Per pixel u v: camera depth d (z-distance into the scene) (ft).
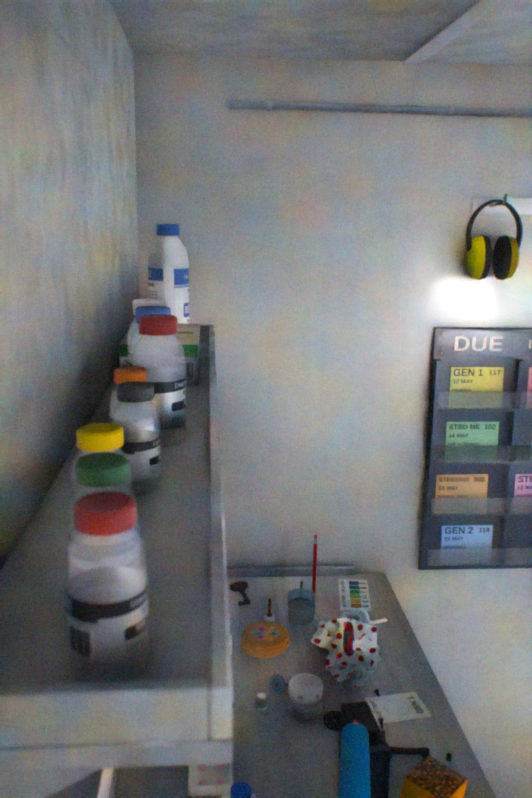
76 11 3.034
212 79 5.391
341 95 5.480
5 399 1.962
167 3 4.089
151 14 4.316
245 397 5.939
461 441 6.111
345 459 6.118
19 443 2.106
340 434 6.067
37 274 2.329
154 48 5.179
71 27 2.921
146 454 2.392
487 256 5.548
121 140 4.580
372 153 5.588
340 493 6.182
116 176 4.327
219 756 1.294
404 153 5.605
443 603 6.481
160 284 4.798
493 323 5.950
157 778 3.958
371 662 4.934
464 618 6.529
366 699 4.625
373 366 5.958
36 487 2.314
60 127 2.697
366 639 4.921
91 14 3.422
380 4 4.037
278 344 5.862
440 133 5.592
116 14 4.331
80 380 3.105
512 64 5.507
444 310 5.898
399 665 4.996
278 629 5.242
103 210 3.790
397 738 4.294
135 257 5.439
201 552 2.013
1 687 1.263
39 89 2.365
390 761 4.111
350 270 5.773
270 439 6.033
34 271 2.289
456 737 4.312
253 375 5.904
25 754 1.266
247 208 5.612
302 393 5.966
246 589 5.979
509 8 4.079
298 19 4.364
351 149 5.571
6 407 1.972
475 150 5.638
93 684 1.274
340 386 5.976
